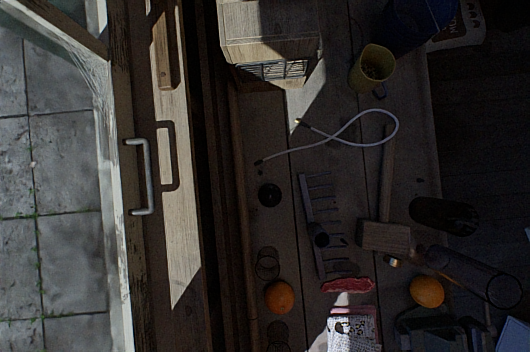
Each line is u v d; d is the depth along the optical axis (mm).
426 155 715
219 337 839
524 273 1548
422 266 708
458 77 1575
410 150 715
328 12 724
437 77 1576
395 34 588
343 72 720
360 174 713
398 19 550
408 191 712
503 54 1578
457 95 1573
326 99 718
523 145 1566
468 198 1559
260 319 705
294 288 706
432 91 1574
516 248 1551
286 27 449
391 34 595
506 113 1570
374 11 724
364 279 697
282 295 637
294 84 682
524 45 1579
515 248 1551
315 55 721
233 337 635
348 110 718
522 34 1581
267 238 710
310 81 720
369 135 716
